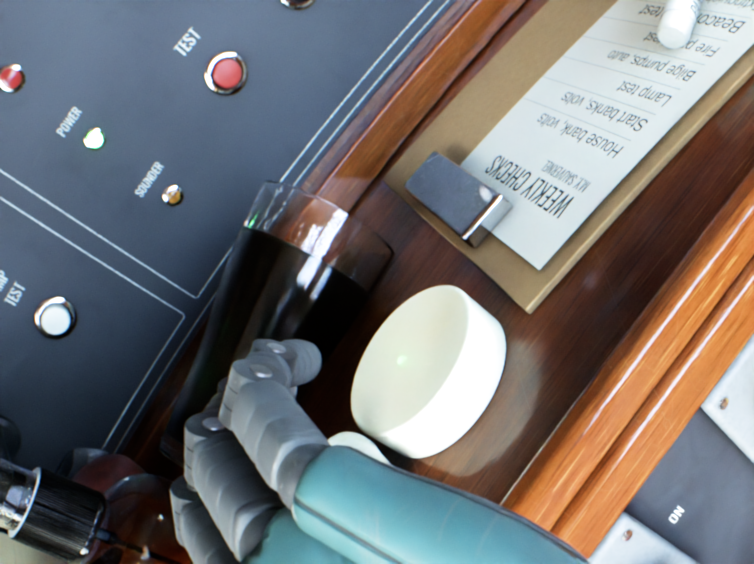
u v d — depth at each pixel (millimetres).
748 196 261
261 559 144
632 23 386
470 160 412
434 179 398
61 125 350
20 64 320
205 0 370
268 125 432
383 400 320
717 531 462
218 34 384
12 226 356
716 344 278
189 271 441
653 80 348
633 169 328
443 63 472
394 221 439
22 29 311
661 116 331
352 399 335
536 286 329
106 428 447
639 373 262
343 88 451
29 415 408
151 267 424
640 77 356
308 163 461
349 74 449
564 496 266
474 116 435
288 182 458
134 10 347
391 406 315
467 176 379
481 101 440
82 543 231
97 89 354
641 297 297
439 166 402
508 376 320
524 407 307
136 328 434
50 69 332
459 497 145
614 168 332
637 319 265
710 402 388
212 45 385
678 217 305
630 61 368
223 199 435
